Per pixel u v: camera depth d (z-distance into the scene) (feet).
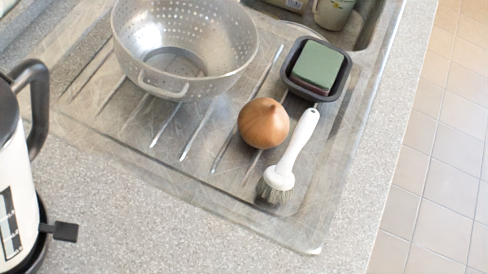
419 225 6.994
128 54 2.851
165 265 2.563
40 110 2.360
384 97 3.661
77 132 2.857
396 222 6.929
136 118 3.047
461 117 8.443
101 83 3.124
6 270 2.198
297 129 3.206
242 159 3.078
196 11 3.410
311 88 3.429
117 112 3.035
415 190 7.327
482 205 7.478
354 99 3.563
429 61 9.051
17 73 2.102
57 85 3.010
